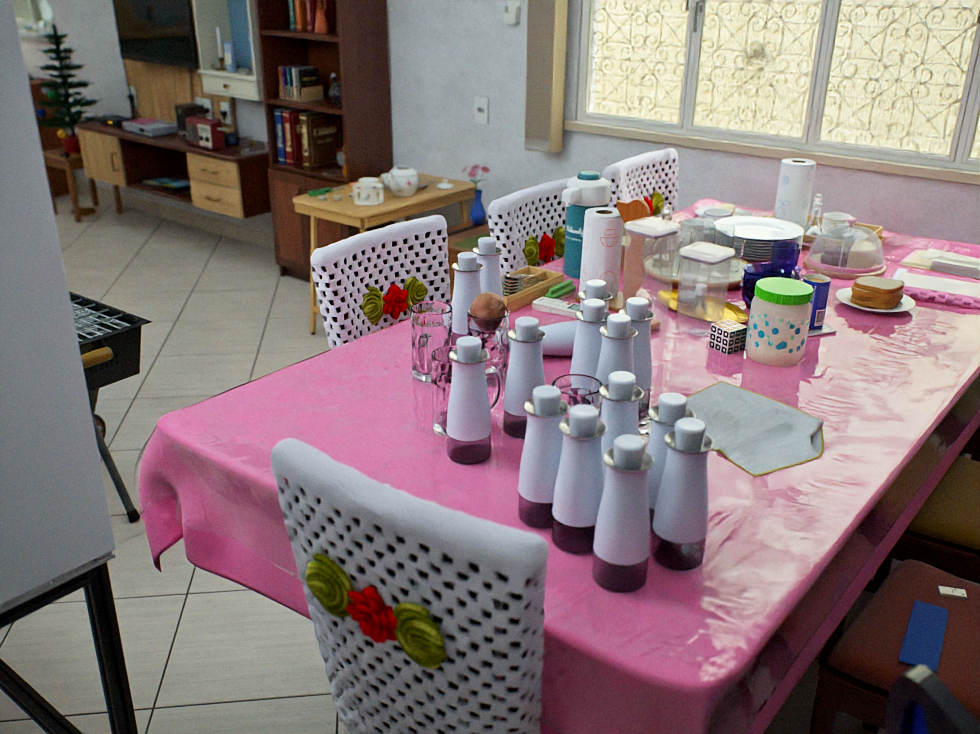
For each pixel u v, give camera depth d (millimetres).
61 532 1387
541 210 2758
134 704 2176
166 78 5549
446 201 4186
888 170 3192
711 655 1193
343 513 1216
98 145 5563
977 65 2972
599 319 1775
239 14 5009
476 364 1584
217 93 5005
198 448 1669
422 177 4446
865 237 2866
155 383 3770
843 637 1713
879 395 1935
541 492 1442
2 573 1332
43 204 1238
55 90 5865
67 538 1397
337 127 4727
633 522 1283
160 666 2290
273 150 4751
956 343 2188
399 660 1267
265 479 1572
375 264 2312
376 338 2156
